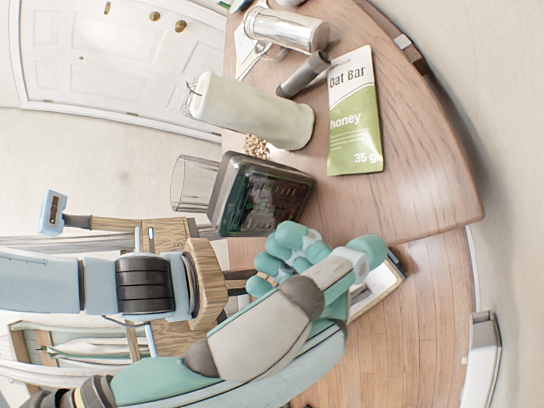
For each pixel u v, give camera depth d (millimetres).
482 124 82
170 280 364
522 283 60
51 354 476
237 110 158
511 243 82
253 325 65
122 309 264
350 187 167
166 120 1489
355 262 92
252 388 52
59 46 509
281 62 257
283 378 58
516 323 62
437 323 616
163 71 1042
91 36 593
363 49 152
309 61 174
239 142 320
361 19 158
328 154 179
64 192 923
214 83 139
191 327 388
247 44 336
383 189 145
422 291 701
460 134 174
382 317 817
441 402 456
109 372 252
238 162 143
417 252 748
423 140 121
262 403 51
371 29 150
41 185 796
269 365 57
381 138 147
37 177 777
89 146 1110
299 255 146
